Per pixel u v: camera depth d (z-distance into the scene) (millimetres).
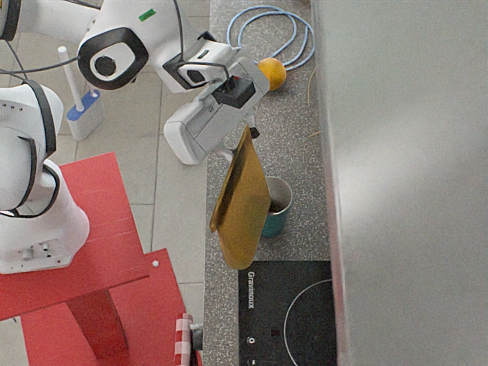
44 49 2842
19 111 1247
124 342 2128
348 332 505
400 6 608
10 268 1515
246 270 1337
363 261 523
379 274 511
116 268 1522
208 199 1424
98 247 1548
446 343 459
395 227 519
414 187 523
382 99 577
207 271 1343
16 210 1399
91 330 1972
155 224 2428
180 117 1062
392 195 532
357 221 542
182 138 1055
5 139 1225
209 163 1468
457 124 524
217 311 1301
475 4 560
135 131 2630
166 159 2565
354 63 613
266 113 1533
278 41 1640
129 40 1015
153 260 2345
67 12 1120
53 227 1451
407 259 502
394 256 509
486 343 444
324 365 1242
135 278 1510
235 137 1501
